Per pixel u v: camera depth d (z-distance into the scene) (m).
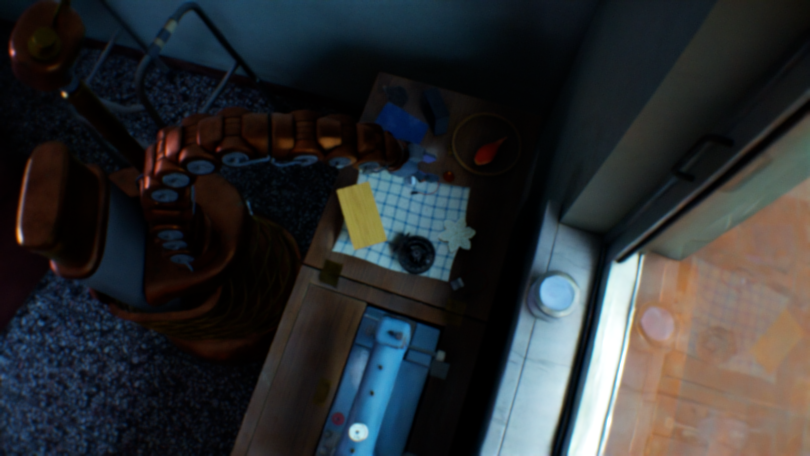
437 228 1.335
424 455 1.157
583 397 0.875
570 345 0.958
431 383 1.210
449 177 1.363
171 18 1.461
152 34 2.222
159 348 1.994
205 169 1.025
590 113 1.030
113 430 1.888
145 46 2.119
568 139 1.233
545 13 1.441
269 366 1.229
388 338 1.034
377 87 1.476
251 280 1.873
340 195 1.302
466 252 1.314
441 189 1.370
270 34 1.963
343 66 2.013
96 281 1.302
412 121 1.435
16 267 1.861
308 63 2.069
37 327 2.024
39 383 1.946
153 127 2.321
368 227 1.273
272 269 1.885
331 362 1.231
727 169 0.594
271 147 1.016
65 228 1.132
